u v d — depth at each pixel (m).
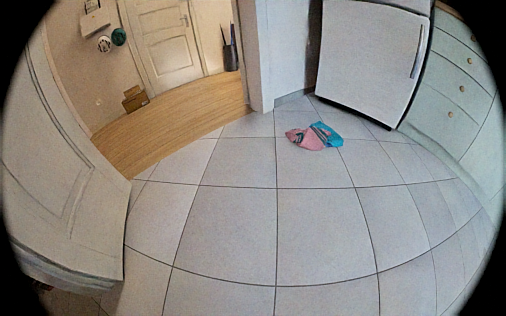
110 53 0.914
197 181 0.511
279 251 0.321
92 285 0.147
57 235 0.095
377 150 0.533
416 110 0.443
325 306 0.203
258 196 0.445
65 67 0.493
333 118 0.750
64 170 0.174
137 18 0.856
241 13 0.474
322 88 0.800
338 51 0.566
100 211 0.279
